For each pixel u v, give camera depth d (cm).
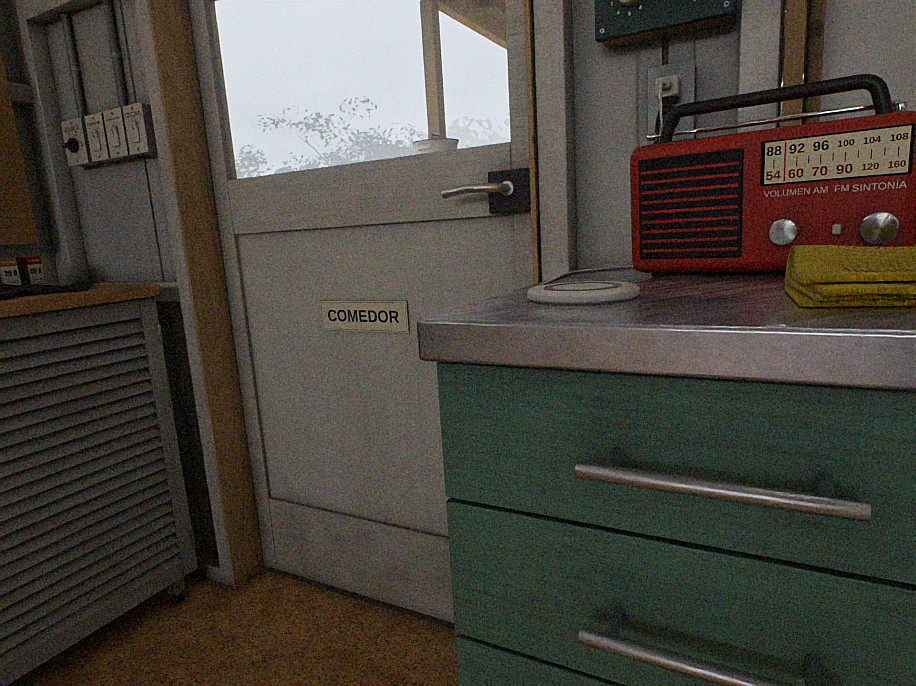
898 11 82.7
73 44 161.5
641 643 41.4
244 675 134.1
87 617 136.6
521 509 48.2
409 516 147.0
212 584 170.7
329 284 144.6
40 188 175.1
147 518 149.2
